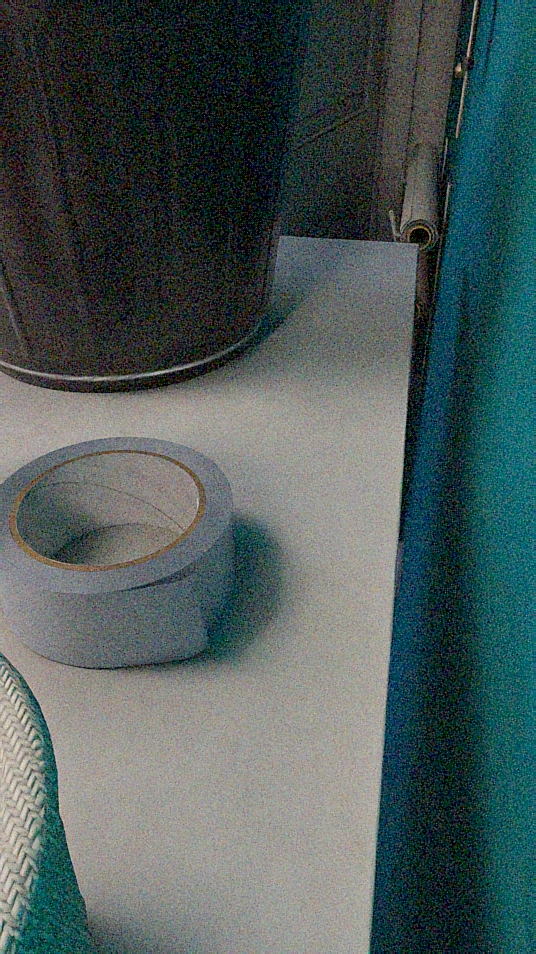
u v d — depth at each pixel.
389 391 0.484
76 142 0.365
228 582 0.320
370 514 0.377
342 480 0.402
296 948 0.212
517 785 0.263
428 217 1.142
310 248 0.725
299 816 0.244
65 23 0.326
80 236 0.400
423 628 0.743
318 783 0.254
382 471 0.409
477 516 0.444
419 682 0.718
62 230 0.397
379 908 0.925
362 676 0.292
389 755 1.091
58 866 0.130
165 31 0.343
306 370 0.510
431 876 0.467
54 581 0.274
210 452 0.426
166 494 0.354
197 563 0.286
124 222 0.398
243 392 0.484
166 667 0.296
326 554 0.352
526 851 0.240
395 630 1.359
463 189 0.889
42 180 0.377
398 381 0.496
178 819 0.244
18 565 0.281
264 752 0.264
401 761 0.836
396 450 0.426
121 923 0.218
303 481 0.401
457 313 0.767
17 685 0.140
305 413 0.461
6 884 0.109
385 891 0.855
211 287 0.453
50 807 0.122
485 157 0.655
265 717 0.276
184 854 0.234
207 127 0.385
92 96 0.351
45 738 0.133
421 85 1.722
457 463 0.595
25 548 0.289
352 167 1.668
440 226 1.405
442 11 1.628
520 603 0.293
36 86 0.345
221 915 0.219
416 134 1.787
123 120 0.362
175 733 0.271
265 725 0.274
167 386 0.492
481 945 0.293
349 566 0.345
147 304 0.437
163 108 0.366
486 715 0.339
